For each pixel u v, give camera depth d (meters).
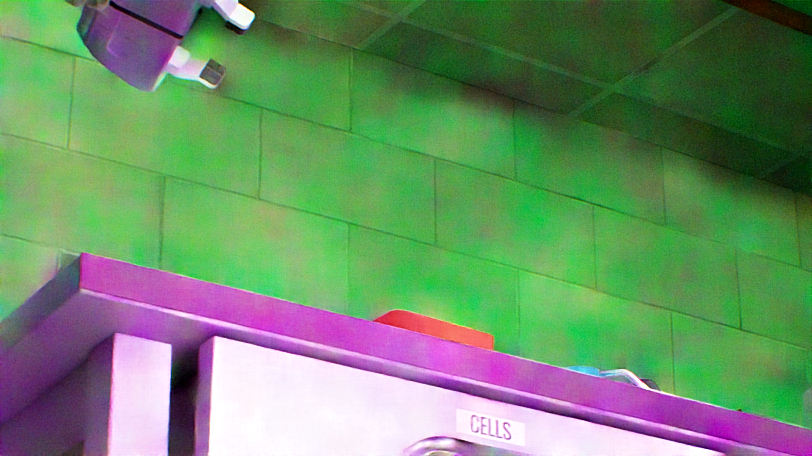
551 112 5.132
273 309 1.464
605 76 4.974
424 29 4.781
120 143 4.442
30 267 4.237
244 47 4.694
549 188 5.051
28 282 4.224
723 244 5.312
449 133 4.936
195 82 4.593
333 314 1.490
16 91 4.343
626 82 5.000
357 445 1.485
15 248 4.232
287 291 4.555
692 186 5.316
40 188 4.305
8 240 4.228
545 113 5.120
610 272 5.073
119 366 1.444
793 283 5.409
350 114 4.796
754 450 1.675
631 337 5.045
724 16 4.703
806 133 5.223
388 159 4.814
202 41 4.637
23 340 1.469
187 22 1.790
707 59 4.888
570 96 5.069
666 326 5.118
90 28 1.869
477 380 1.541
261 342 1.470
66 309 1.417
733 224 5.354
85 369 1.502
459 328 1.620
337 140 4.753
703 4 4.656
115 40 1.848
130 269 1.413
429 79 4.955
